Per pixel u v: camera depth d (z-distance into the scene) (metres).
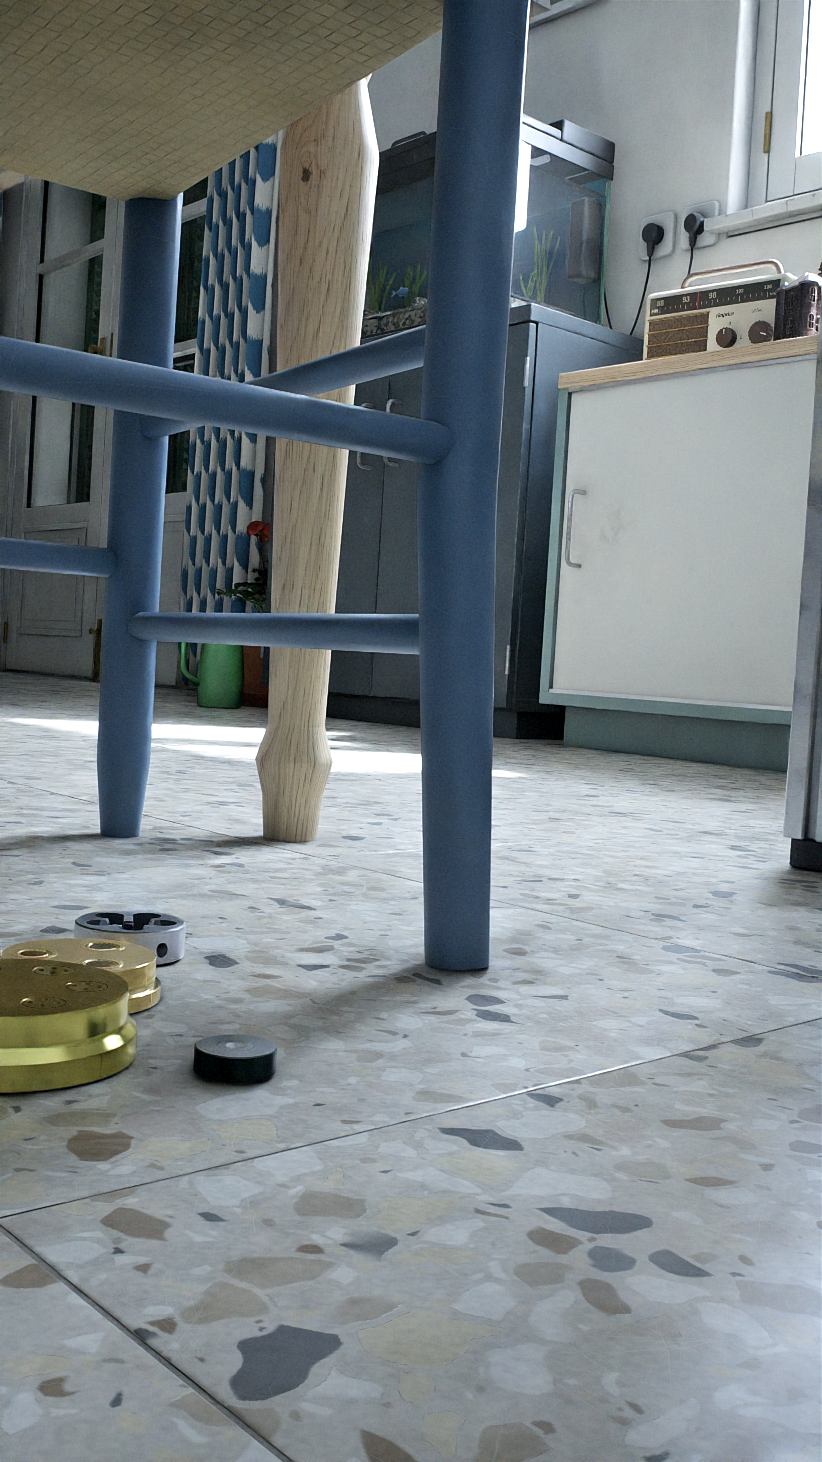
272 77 0.666
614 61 2.678
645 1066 0.440
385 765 1.629
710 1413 0.232
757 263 2.173
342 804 1.169
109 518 0.879
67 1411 0.221
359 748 1.906
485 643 0.566
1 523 4.752
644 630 2.104
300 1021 0.470
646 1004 0.524
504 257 0.563
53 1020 0.381
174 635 0.813
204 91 0.688
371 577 2.630
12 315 4.714
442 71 0.564
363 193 0.895
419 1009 0.496
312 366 0.673
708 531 2.015
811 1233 0.312
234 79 0.671
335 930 0.630
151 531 0.876
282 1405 0.227
